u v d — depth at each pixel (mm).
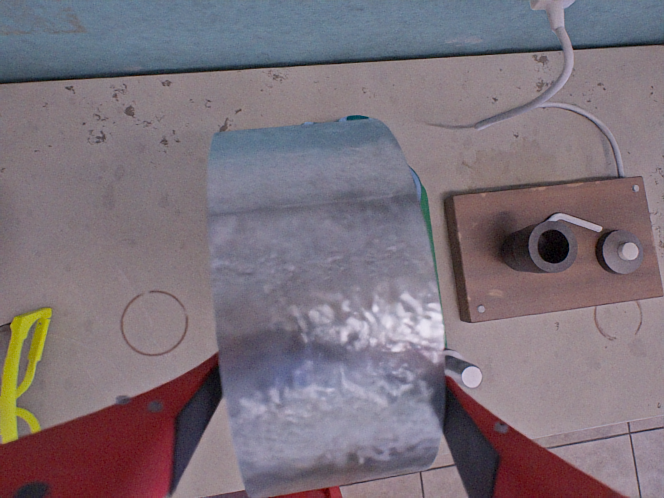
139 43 375
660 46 485
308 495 1097
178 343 397
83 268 395
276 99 429
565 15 413
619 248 417
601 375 442
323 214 128
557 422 432
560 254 376
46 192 397
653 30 463
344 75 440
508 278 417
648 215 439
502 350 432
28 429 378
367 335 122
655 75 481
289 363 120
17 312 385
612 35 463
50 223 395
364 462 138
